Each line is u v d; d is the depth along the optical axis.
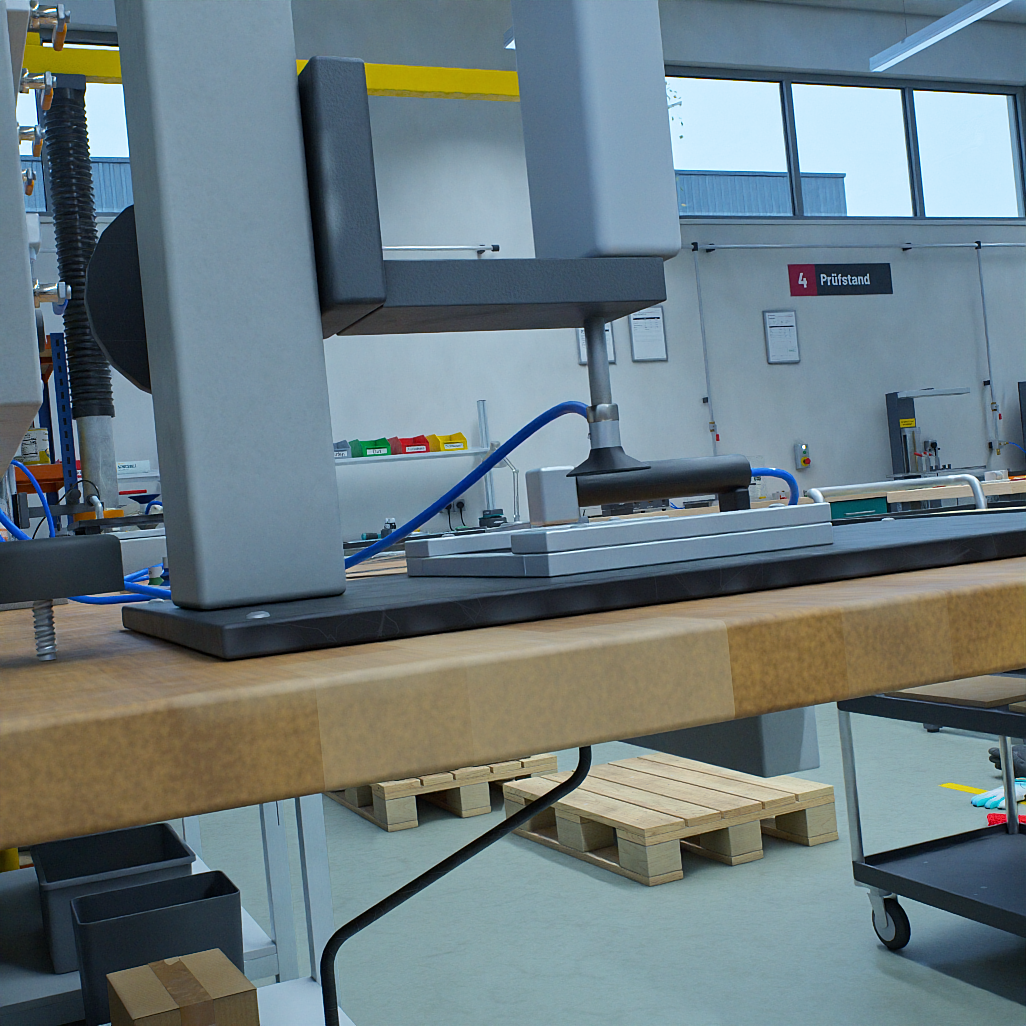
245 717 0.325
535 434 7.330
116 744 0.313
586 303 0.568
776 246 7.953
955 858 2.669
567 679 0.361
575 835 3.517
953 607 0.417
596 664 0.365
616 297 0.572
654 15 0.586
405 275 0.533
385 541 0.729
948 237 8.590
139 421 6.469
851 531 0.687
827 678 0.396
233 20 0.510
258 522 0.505
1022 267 8.836
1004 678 2.659
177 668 0.399
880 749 4.574
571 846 3.543
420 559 0.634
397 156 7.074
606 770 3.953
